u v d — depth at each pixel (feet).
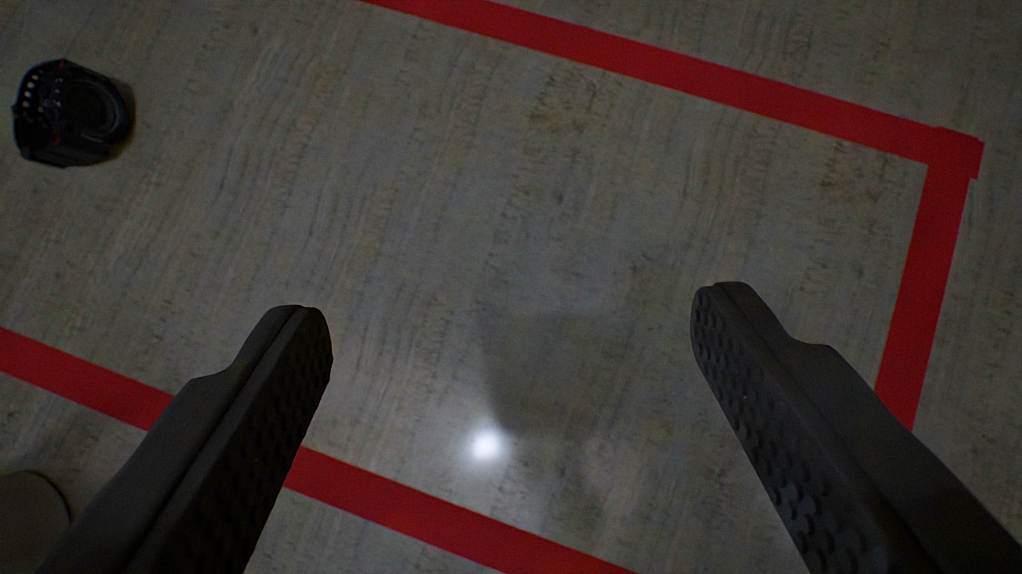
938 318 1.012
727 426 1.002
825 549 0.227
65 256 1.127
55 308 1.109
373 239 1.097
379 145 1.129
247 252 1.107
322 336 0.384
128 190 1.144
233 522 0.253
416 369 1.050
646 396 1.019
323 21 1.184
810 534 0.241
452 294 1.070
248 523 0.267
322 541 1.007
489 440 1.021
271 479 0.293
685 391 1.017
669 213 1.073
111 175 1.151
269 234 1.110
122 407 1.068
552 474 1.005
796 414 0.251
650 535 0.979
